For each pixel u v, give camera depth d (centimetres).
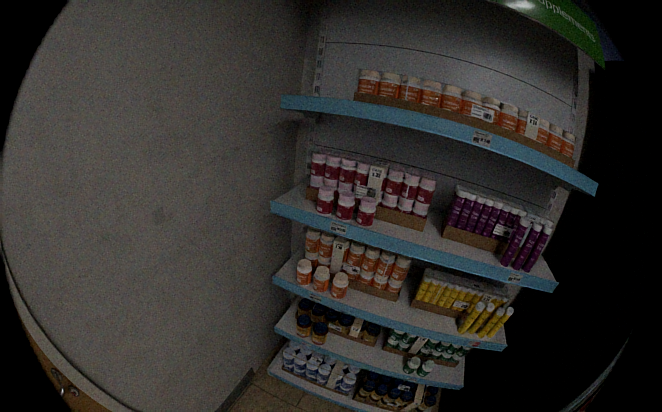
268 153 78.9
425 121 46.1
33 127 9.3
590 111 37.9
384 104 52.0
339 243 75.2
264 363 119.2
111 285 31.5
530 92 47.7
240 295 83.4
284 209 67.1
